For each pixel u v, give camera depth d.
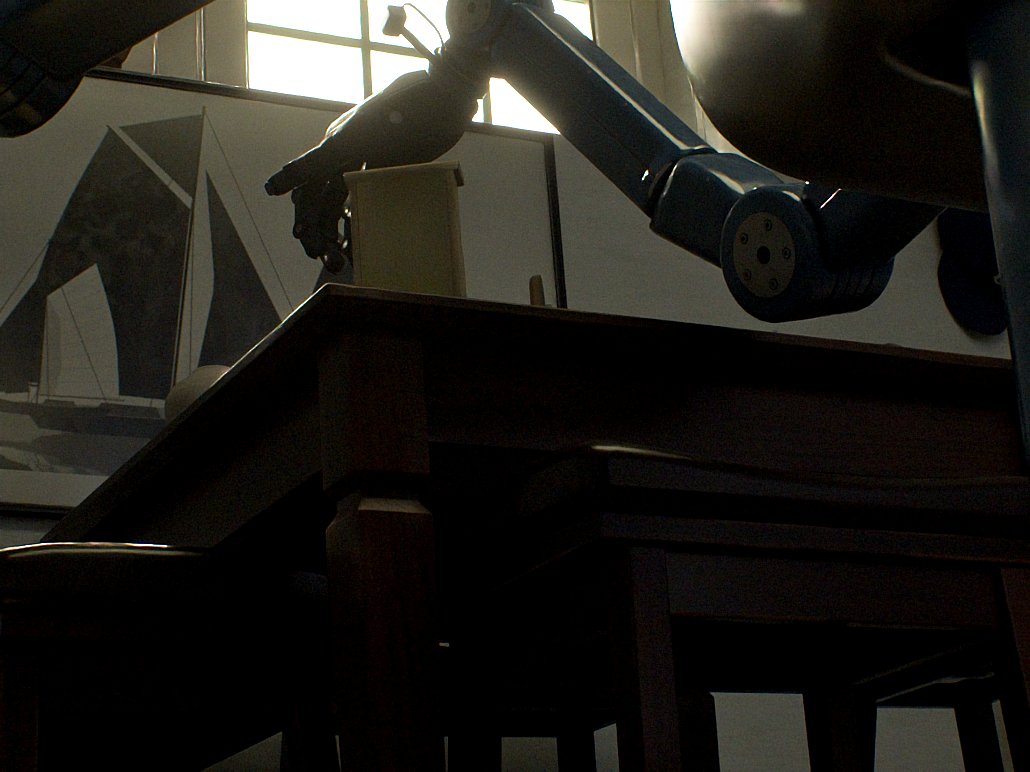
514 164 3.094
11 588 1.776
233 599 1.861
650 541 1.627
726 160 1.935
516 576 1.707
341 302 1.775
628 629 1.603
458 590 1.788
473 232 3.028
